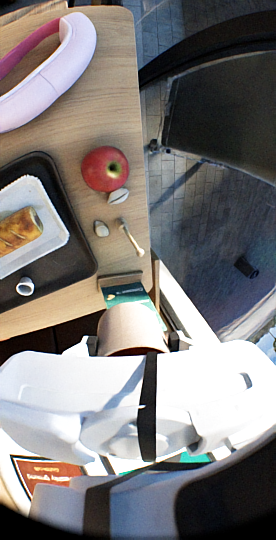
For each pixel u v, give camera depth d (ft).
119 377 0.290
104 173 0.633
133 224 1.104
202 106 1.559
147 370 0.290
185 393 0.247
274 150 0.993
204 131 1.649
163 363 0.335
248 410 0.170
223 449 1.173
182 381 0.273
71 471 0.854
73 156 0.700
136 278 1.386
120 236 1.119
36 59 0.294
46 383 0.241
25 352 0.324
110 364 0.330
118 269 1.295
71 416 0.170
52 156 0.653
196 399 0.228
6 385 0.191
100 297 1.407
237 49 0.377
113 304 1.157
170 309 3.000
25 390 0.211
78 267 1.107
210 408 0.195
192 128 1.841
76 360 0.333
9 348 2.144
